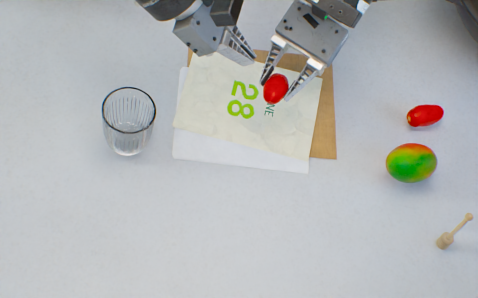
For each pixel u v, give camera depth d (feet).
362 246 4.131
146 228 3.988
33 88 4.264
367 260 4.098
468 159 4.493
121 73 4.397
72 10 4.545
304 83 4.097
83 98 4.284
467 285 4.120
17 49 4.364
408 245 4.176
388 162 4.196
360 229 4.176
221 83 4.457
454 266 4.160
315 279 4.002
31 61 4.342
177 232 4.004
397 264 4.114
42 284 3.770
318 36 4.077
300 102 4.481
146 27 4.571
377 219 4.220
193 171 4.181
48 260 3.830
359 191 4.283
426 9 4.976
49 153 4.098
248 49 3.942
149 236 3.970
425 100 4.641
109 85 4.348
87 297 3.775
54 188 4.011
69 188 4.024
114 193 4.050
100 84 4.342
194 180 4.157
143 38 4.532
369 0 4.091
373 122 4.509
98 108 4.270
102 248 3.902
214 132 4.297
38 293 3.747
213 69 4.493
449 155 4.485
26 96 4.235
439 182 4.390
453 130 4.571
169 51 4.518
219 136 4.290
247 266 3.978
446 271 4.139
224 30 3.856
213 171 4.200
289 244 4.071
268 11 4.769
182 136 4.260
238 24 4.687
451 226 4.271
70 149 4.128
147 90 4.372
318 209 4.192
